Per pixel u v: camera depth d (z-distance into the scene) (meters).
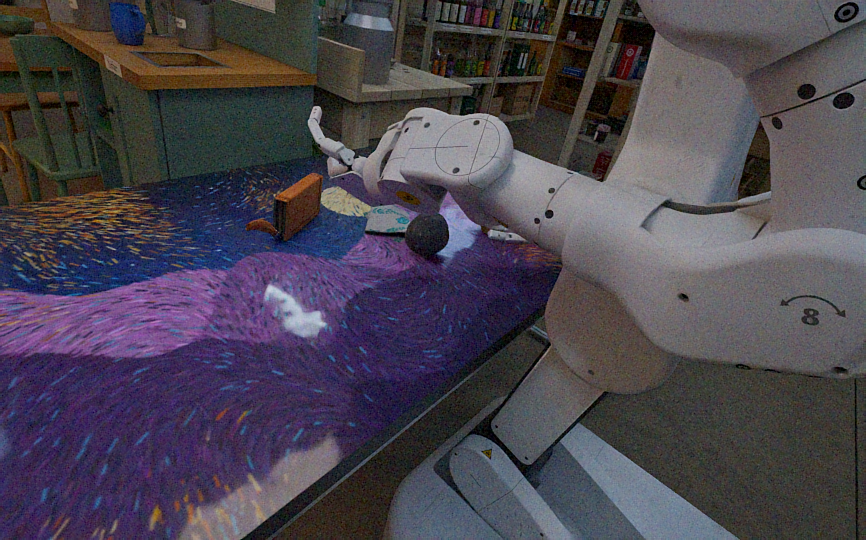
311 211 0.845
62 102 1.386
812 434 1.634
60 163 1.532
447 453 0.905
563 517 0.863
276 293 0.652
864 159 0.221
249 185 0.946
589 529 0.839
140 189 0.854
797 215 0.252
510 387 1.593
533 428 0.709
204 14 1.217
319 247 0.779
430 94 1.638
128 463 0.408
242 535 0.373
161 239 0.723
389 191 0.501
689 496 1.330
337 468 0.444
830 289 0.235
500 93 4.754
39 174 2.369
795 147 0.243
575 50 6.298
